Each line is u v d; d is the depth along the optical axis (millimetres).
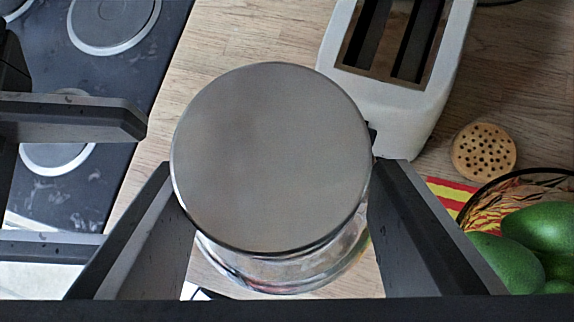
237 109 86
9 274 1630
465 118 597
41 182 689
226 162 83
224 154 83
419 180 90
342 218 78
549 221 394
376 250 98
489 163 555
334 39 456
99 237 111
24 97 120
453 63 425
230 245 78
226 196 81
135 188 652
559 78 590
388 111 426
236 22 710
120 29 745
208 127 85
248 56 687
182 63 704
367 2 485
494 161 555
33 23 796
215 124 85
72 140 139
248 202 80
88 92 726
